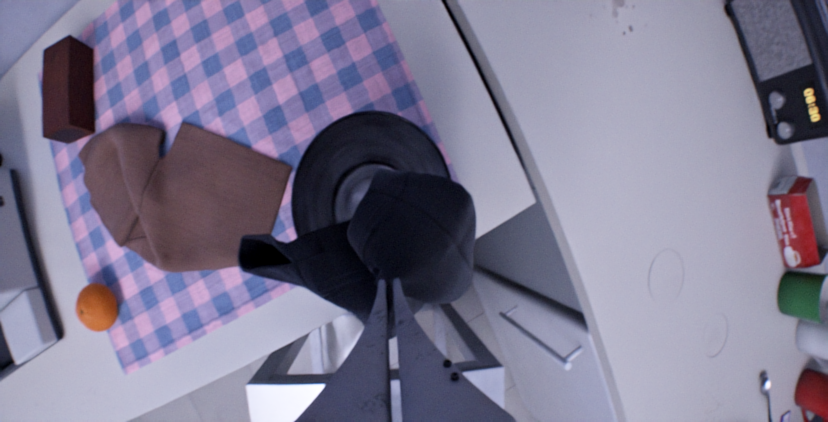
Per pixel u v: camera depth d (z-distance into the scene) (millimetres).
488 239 894
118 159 403
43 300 388
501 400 565
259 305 417
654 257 442
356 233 221
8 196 374
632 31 451
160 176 395
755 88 462
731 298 447
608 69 447
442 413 104
